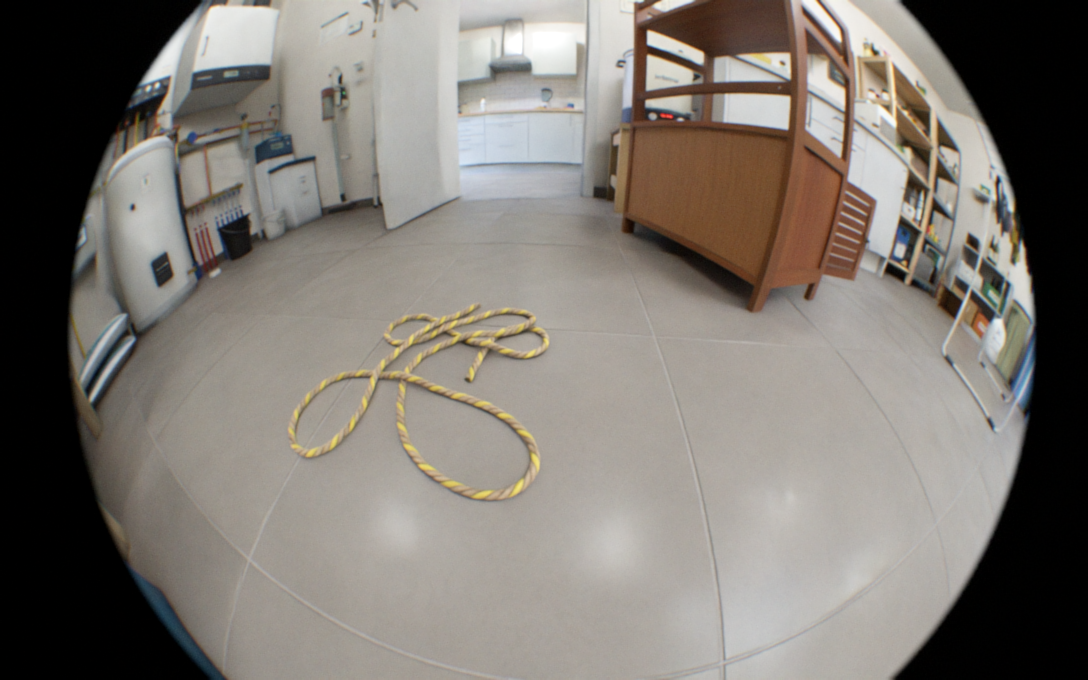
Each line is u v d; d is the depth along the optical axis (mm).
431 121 1161
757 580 159
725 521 217
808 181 406
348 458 263
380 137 844
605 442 305
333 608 128
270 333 454
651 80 961
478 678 108
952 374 320
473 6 1987
